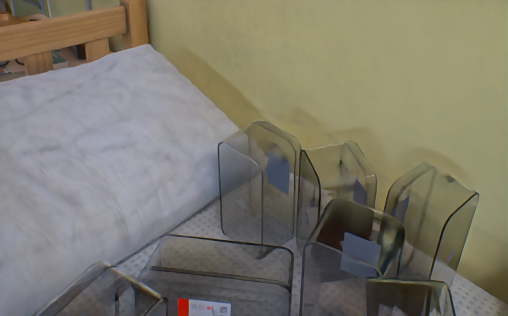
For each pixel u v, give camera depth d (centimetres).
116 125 84.7
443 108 88.6
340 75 101.6
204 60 129.7
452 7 82.5
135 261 82.9
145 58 102.0
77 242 70.2
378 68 95.2
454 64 85.0
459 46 83.6
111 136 83.1
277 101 116.0
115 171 78.9
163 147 84.1
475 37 81.4
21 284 64.5
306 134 112.7
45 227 69.1
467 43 82.6
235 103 126.3
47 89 88.2
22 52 118.9
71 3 167.4
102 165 79.4
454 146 89.3
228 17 119.1
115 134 83.3
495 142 84.2
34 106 85.0
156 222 78.9
